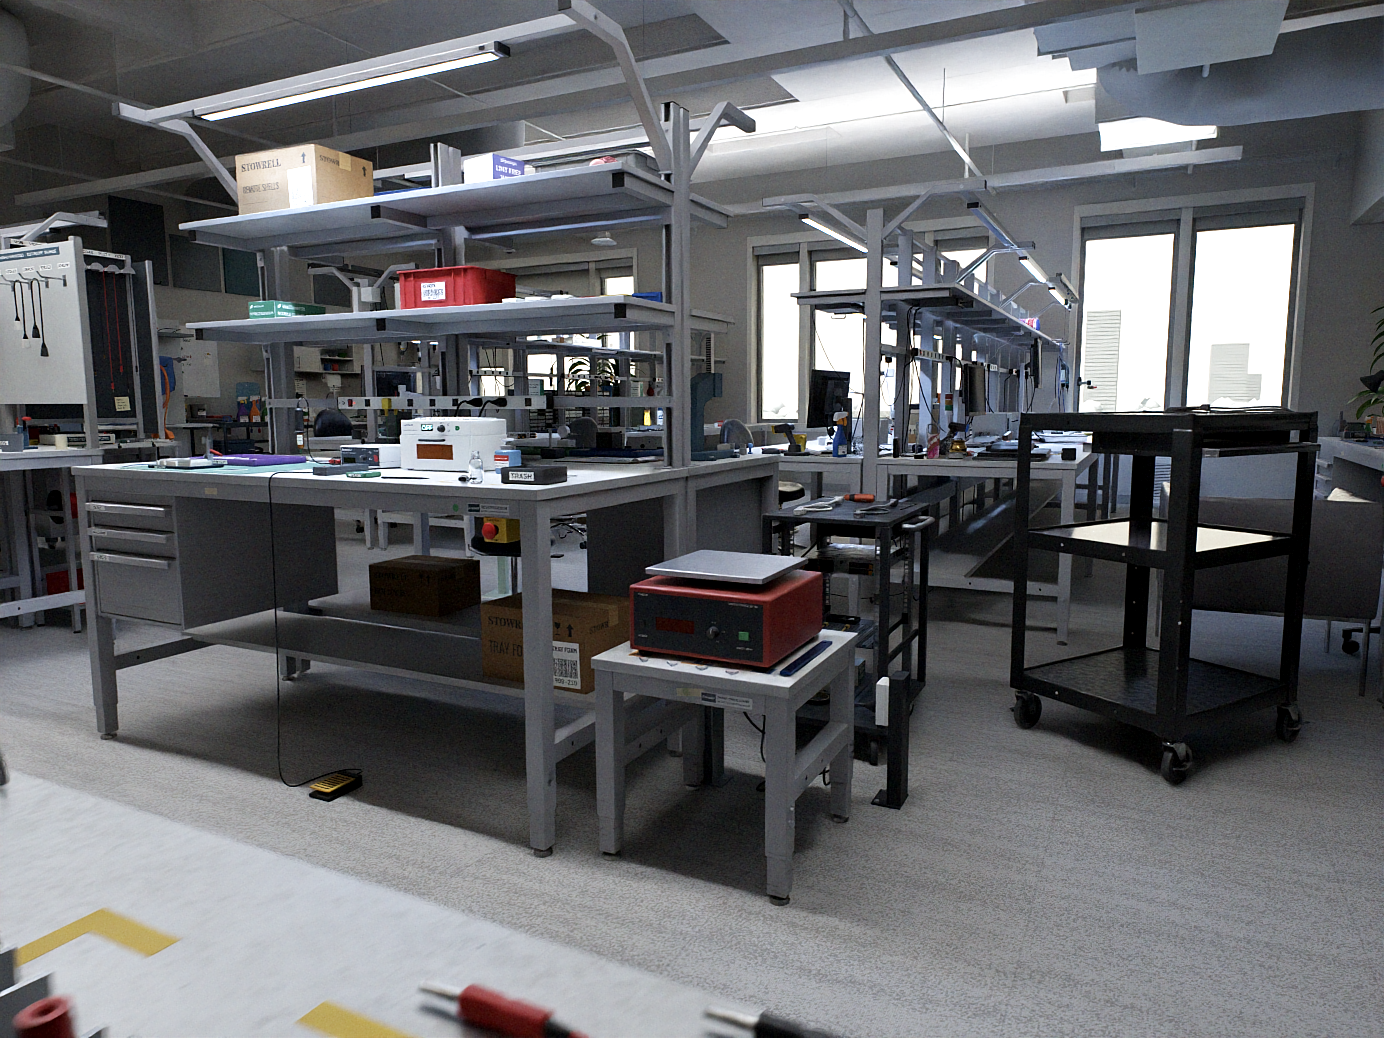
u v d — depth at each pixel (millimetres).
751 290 11317
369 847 2251
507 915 1949
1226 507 3481
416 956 325
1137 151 8080
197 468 2727
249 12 6455
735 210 8798
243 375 11397
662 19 6791
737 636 2012
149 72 7186
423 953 326
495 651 2667
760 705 1945
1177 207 9153
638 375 12183
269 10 6365
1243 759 2785
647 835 2304
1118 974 1745
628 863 2165
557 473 2221
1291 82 5844
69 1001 246
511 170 2659
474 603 3638
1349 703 3297
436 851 2228
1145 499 3283
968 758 2794
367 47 7315
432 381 7236
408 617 3442
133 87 7526
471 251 13249
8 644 4182
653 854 2207
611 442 3544
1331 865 2154
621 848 2238
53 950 330
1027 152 9738
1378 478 4312
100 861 394
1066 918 1932
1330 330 8706
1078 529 3019
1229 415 2535
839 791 2359
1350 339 8644
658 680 2056
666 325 2657
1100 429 2681
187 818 2416
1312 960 1791
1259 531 2937
